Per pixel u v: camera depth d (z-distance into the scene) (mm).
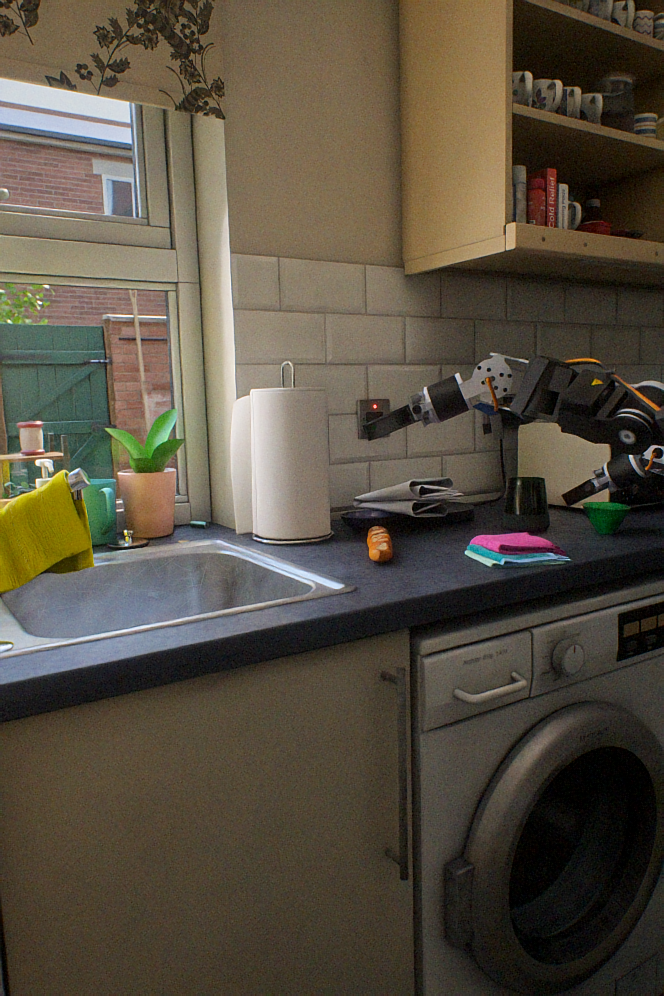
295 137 1504
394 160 1636
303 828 955
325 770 964
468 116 1457
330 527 1545
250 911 925
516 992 1198
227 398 1528
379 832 1024
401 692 963
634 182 1812
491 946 1084
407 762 1038
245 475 1457
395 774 1029
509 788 1084
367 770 1001
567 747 1125
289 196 1510
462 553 1257
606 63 1648
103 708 798
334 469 1627
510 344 1869
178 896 869
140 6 1290
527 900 1415
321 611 938
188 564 1350
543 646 1137
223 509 1601
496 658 1085
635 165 1733
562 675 1170
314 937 983
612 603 1224
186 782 860
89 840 805
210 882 890
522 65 1647
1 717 724
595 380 973
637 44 1562
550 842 1489
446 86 1500
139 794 830
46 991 797
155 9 1303
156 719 832
